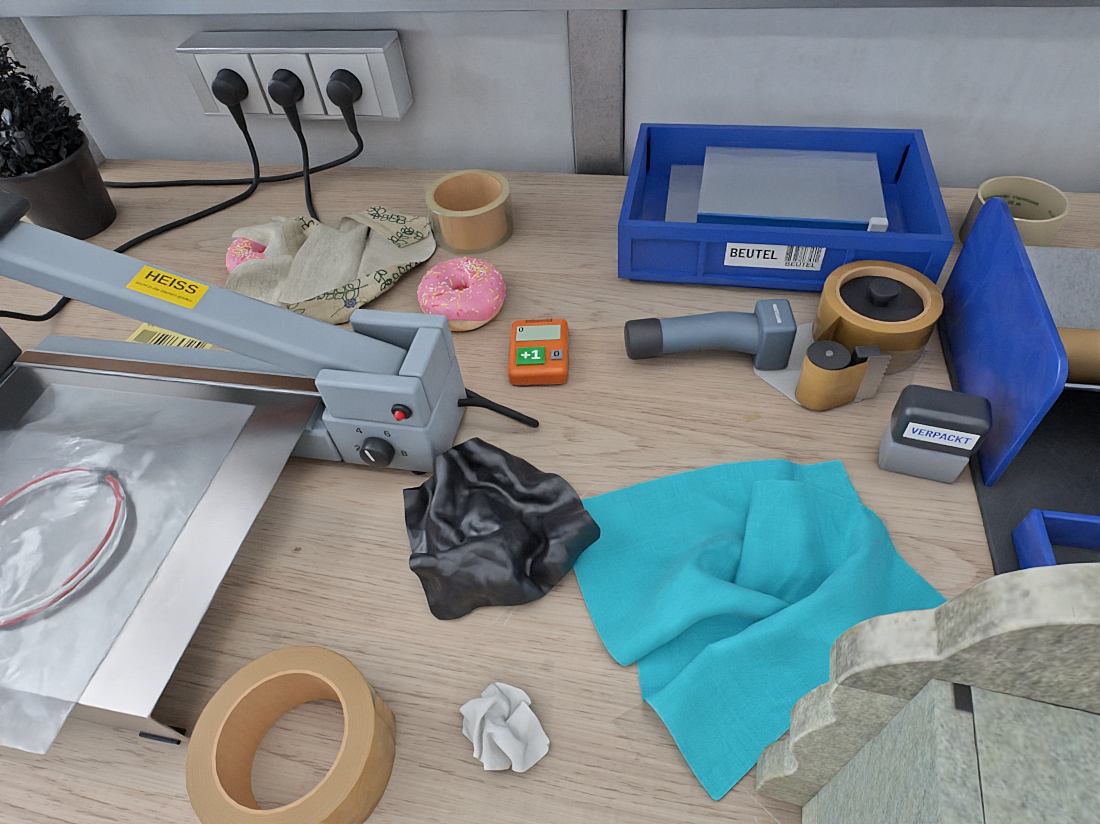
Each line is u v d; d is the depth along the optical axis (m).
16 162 0.758
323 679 0.420
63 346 0.648
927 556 0.495
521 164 0.903
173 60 0.885
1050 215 0.694
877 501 0.527
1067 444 0.540
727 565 0.484
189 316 0.507
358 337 0.536
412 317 0.538
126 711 0.408
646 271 0.698
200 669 0.483
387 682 0.467
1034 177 0.786
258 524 0.558
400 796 0.420
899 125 0.772
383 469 0.585
